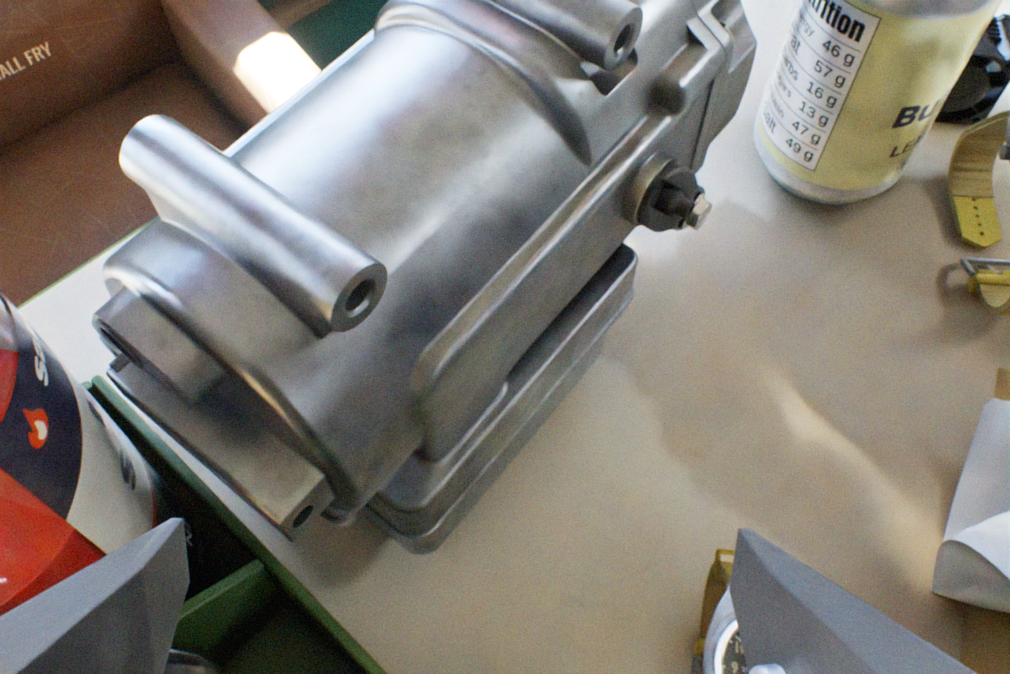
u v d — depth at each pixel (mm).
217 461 228
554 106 240
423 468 262
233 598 264
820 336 356
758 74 432
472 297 234
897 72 317
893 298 365
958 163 387
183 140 213
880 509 319
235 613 272
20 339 183
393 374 221
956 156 386
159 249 216
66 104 676
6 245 618
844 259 375
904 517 317
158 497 254
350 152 227
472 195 231
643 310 363
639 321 361
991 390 343
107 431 225
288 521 223
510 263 239
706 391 344
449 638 298
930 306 363
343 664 289
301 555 313
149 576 108
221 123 676
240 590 265
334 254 194
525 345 268
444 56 243
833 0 311
